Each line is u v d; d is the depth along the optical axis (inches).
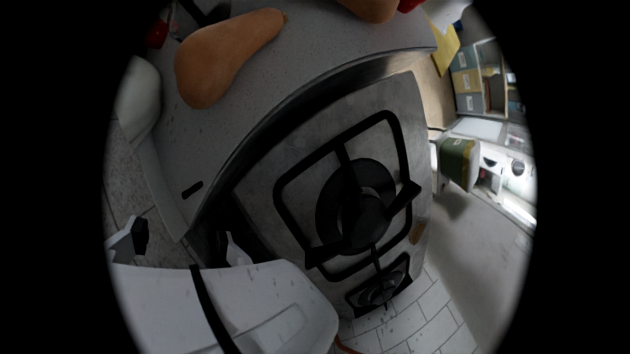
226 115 3.61
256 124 4.01
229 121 3.74
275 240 7.60
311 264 6.46
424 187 7.01
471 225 9.01
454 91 23.74
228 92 3.26
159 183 3.18
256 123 3.96
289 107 4.47
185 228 5.07
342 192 6.65
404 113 5.18
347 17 2.39
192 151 3.79
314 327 2.08
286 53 3.05
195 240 5.77
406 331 8.73
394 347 8.13
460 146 9.63
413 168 6.42
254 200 6.54
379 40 2.76
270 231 7.33
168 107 2.29
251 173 5.98
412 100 4.83
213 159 4.18
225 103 3.41
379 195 6.88
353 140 5.76
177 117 2.82
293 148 5.75
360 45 2.97
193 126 3.36
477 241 6.69
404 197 5.72
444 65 4.27
